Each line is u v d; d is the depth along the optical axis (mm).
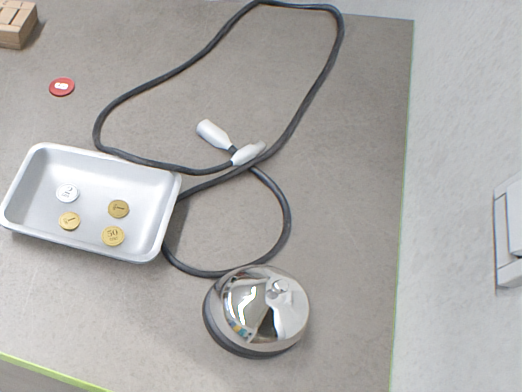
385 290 318
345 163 373
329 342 306
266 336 278
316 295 323
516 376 202
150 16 495
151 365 314
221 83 434
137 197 379
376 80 411
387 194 354
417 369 271
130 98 440
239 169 369
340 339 306
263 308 274
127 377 312
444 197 300
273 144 391
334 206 355
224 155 392
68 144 422
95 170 389
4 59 492
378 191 357
